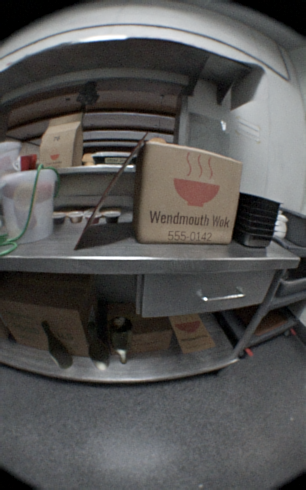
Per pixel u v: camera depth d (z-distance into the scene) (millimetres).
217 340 854
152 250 391
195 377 835
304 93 530
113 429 488
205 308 475
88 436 414
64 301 577
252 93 458
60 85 486
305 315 1004
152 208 389
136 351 748
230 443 385
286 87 567
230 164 378
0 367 574
